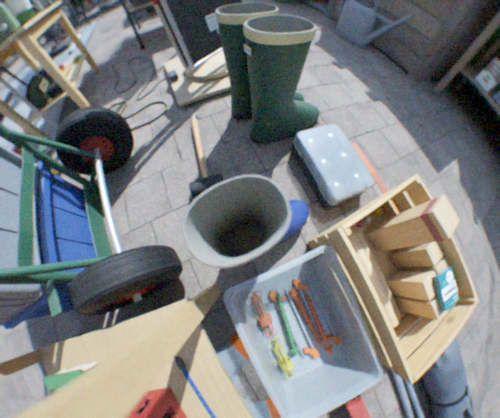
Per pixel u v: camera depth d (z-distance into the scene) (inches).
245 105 22.20
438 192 21.89
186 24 16.23
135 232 19.87
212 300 13.77
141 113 25.76
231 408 9.07
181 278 18.46
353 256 11.66
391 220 15.96
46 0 10.97
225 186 9.04
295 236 19.91
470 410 7.71
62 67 24.12
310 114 21.50
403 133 25.15
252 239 15.86
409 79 31.40
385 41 31.46
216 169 22.29
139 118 25.41
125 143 19.44
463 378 9.40
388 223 15.91
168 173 22.16
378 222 19.13
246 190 10.11
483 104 32.25
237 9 12.30
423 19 19.88
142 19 43.56
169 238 19.73
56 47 40.39
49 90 18.88
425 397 12.80
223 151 23.09
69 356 9.33
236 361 15.30
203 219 10.16
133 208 20.75
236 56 14.73
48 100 20.79
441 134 25.96
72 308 15.87
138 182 21.83
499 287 16.59
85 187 18.82
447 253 12.72
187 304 9.80
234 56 14.74
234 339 16.15
